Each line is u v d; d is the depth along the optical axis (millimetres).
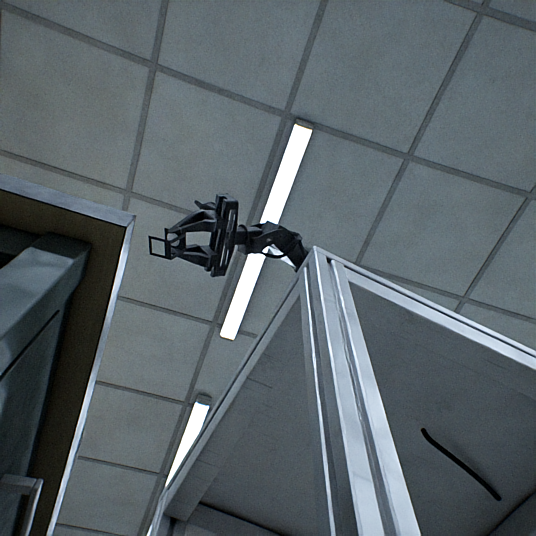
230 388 652
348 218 2393
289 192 2340
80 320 566
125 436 3039
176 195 2359
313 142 2235
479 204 2352
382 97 2149
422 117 2183
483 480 689
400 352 621
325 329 413
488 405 652
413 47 2066
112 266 535
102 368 2820
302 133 2155
